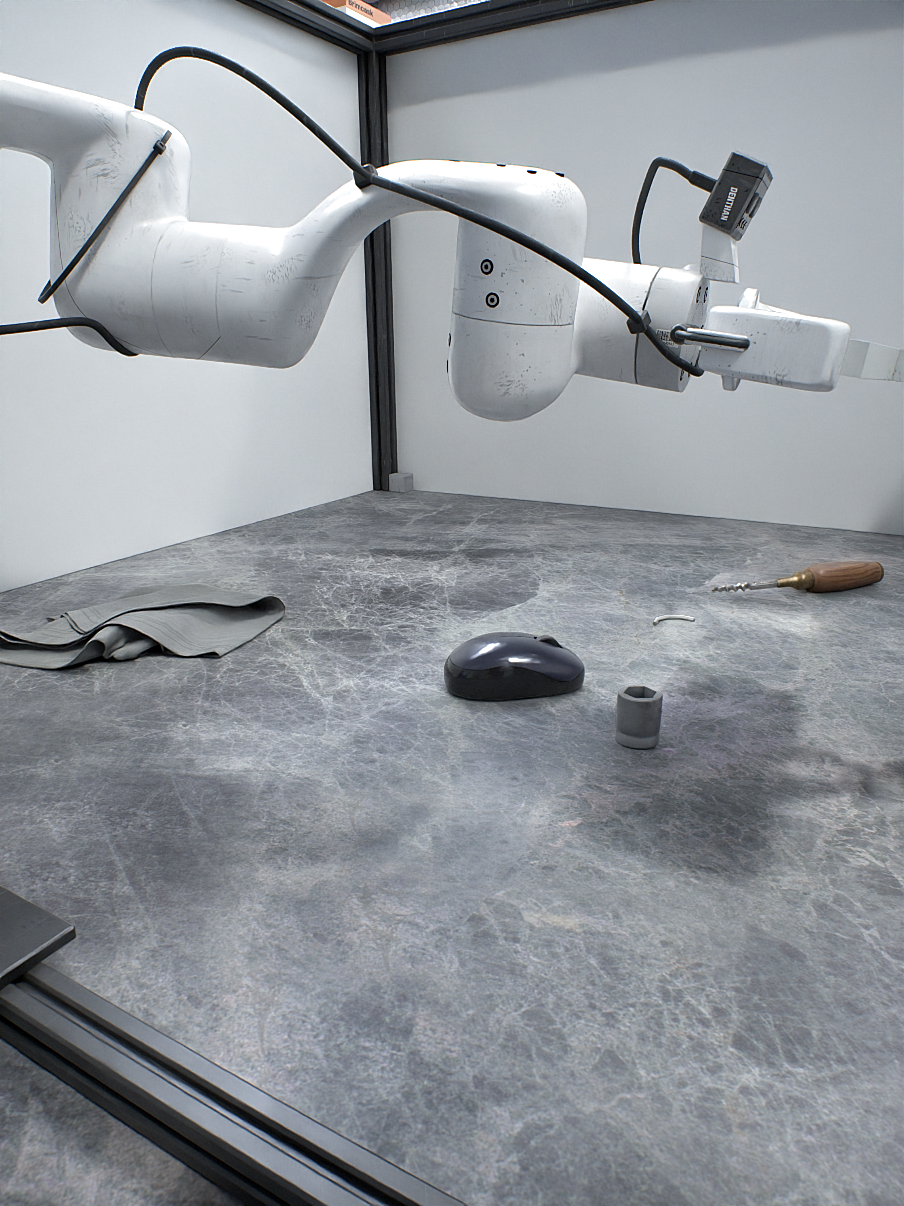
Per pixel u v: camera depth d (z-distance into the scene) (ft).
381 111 3.785
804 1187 0.738
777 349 1.390
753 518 3.474
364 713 1.734
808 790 1.408
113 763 1.538
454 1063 0.884
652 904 1.132
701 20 3.060
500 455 4.000
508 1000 0.970
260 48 3.212
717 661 1.980
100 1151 0.785
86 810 1.382
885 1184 0.737
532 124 3.491
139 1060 0.824
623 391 3.610
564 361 1.625
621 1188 0.744
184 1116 0.749
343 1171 0.704
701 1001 0.961
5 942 0.946
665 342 1.655
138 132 1.576
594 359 1.753
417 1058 0.891
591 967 1.019
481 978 1.005
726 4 3.004
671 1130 0.800
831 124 2.944
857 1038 0.901
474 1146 0.789
